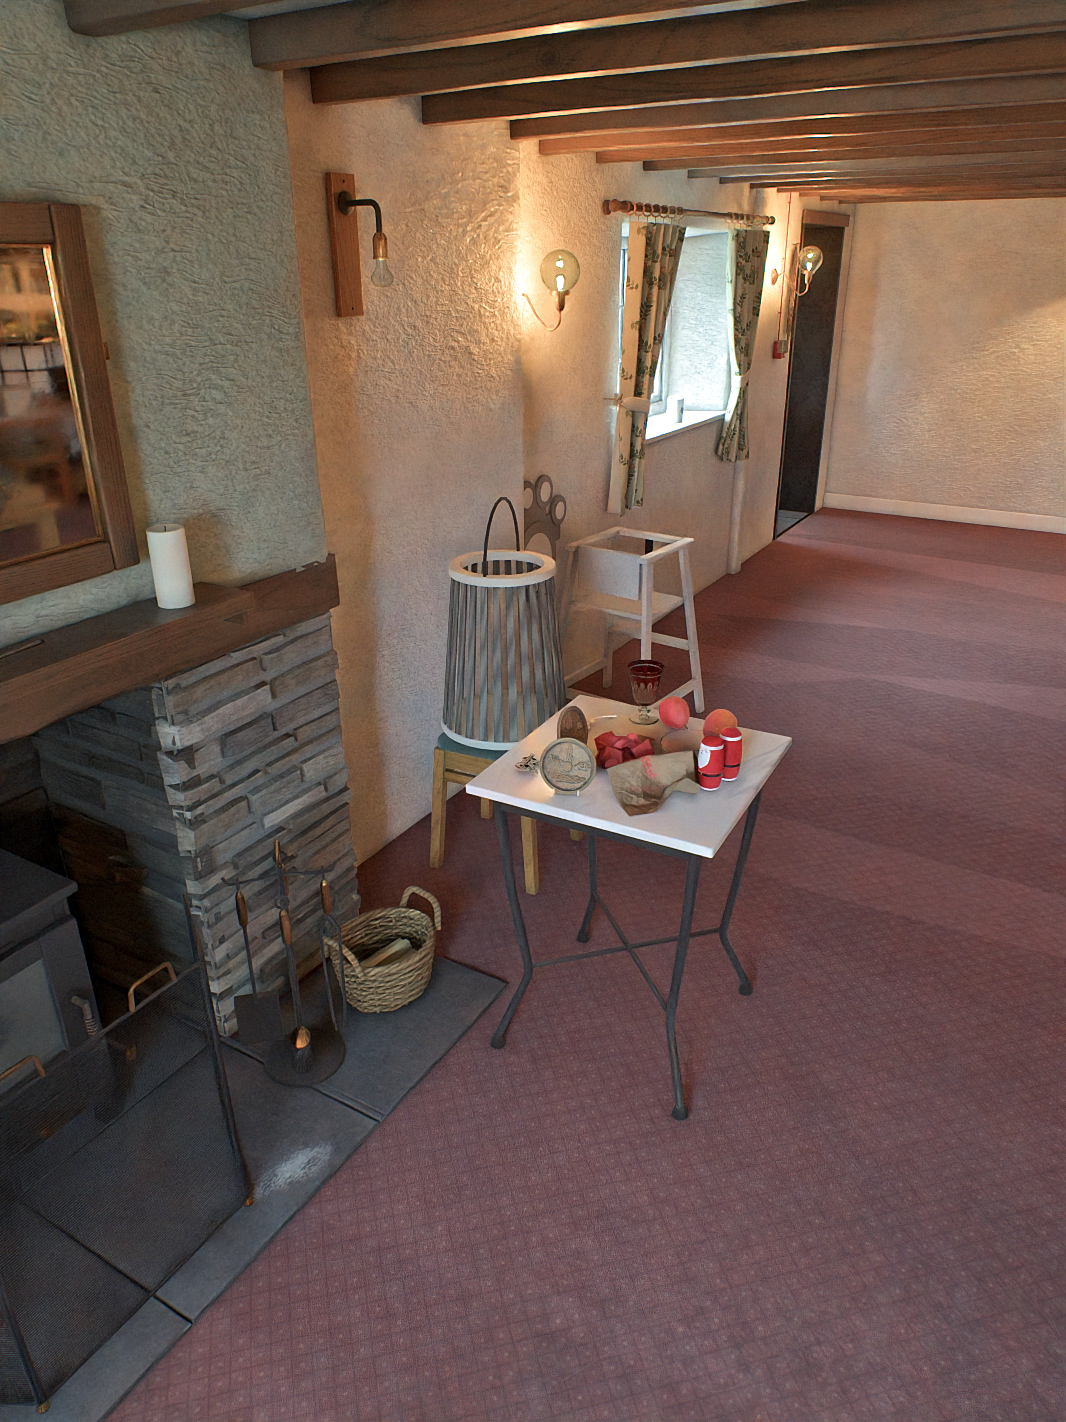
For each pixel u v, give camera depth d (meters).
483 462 3.344
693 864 1.984
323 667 2.493
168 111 1.794
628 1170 2.117
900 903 2.989
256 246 2.030
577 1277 1.892
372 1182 2.096
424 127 2.751
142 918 2.482
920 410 7.212
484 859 3.234
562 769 2.094
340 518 2.791
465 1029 2.502
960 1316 1.811
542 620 2.830
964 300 6.814
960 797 3.576
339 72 2.324
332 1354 1.760
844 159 3.794
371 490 2.880
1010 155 3.904
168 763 2.159
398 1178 2.104
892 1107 2.267
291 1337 1.789
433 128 2.784
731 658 4.850
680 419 5.159
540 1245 1.956
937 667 4.718
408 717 3.281
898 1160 2.132
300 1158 2.138
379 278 2.541
